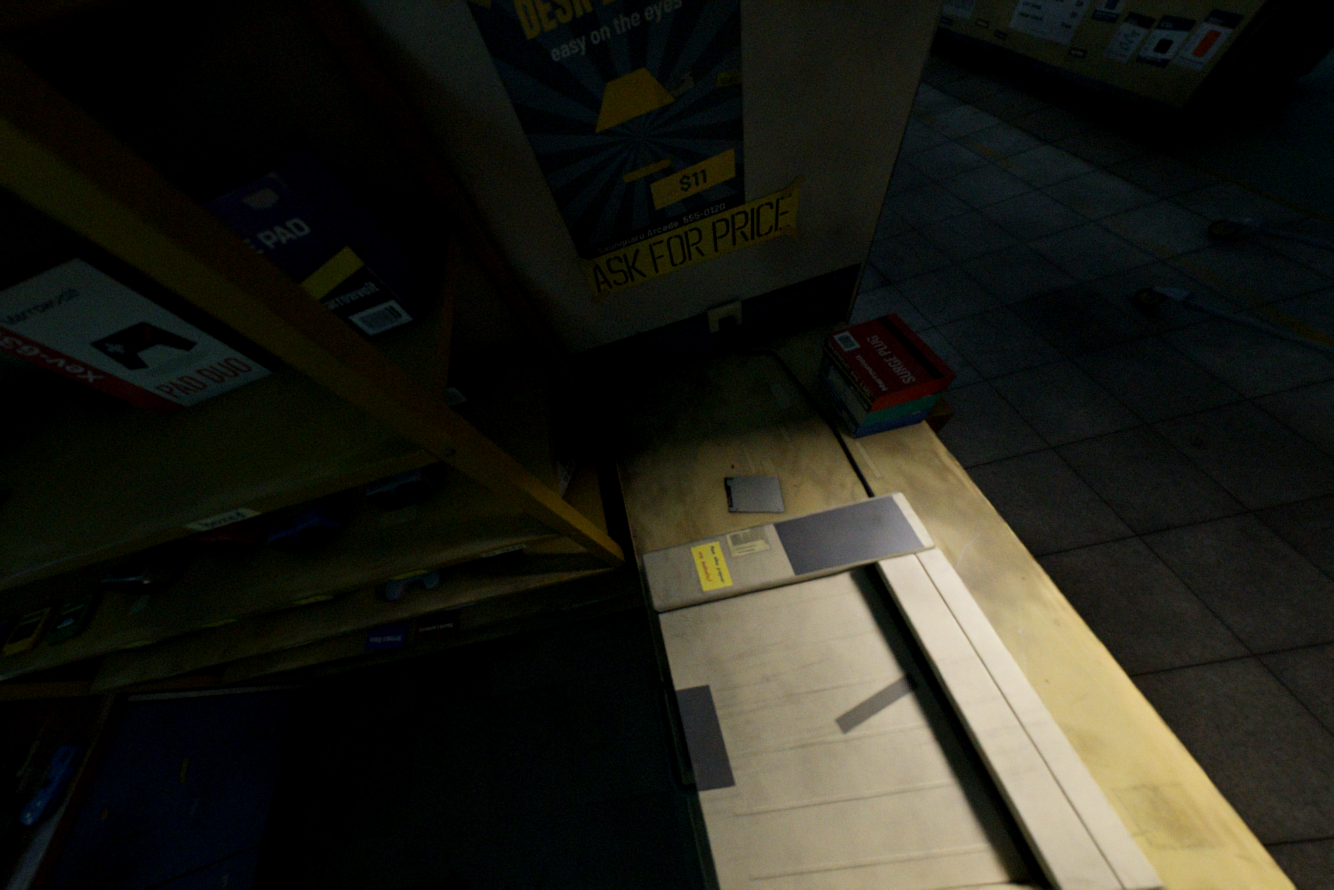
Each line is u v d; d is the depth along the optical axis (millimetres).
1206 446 1336
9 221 551
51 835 1006
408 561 669
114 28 410
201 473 440
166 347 450
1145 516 1283
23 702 1256
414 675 1645
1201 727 1031
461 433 376
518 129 559
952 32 2958
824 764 456
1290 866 895
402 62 483
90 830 1078
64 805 1038
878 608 518
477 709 1514
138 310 410
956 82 2798
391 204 613
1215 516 1238
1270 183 1768
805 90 577
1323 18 1724
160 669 1061
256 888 1376
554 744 1389
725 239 758
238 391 511
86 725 1149
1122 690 547
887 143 660
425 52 479
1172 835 476
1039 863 370
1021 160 2243
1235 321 1459
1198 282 1626
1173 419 1401
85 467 515
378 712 1606
